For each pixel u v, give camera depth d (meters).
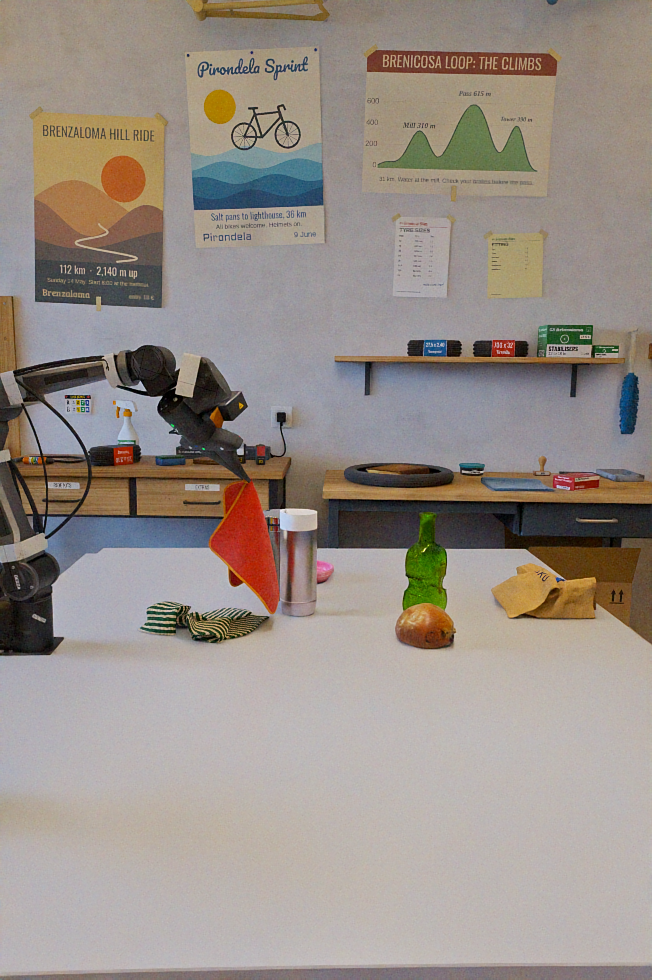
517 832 0.772
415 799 0.828
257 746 0.941
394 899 0.672
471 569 1.811
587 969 0.604
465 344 2.986
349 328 2.989
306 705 1.059
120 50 2.862
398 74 2.846
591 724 1.012
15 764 0.895
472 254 2.935
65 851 0.735
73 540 3.147
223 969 0.594
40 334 3.026
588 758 0.922
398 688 1.119
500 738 0.969
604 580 2.679
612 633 1.371
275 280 2.969
